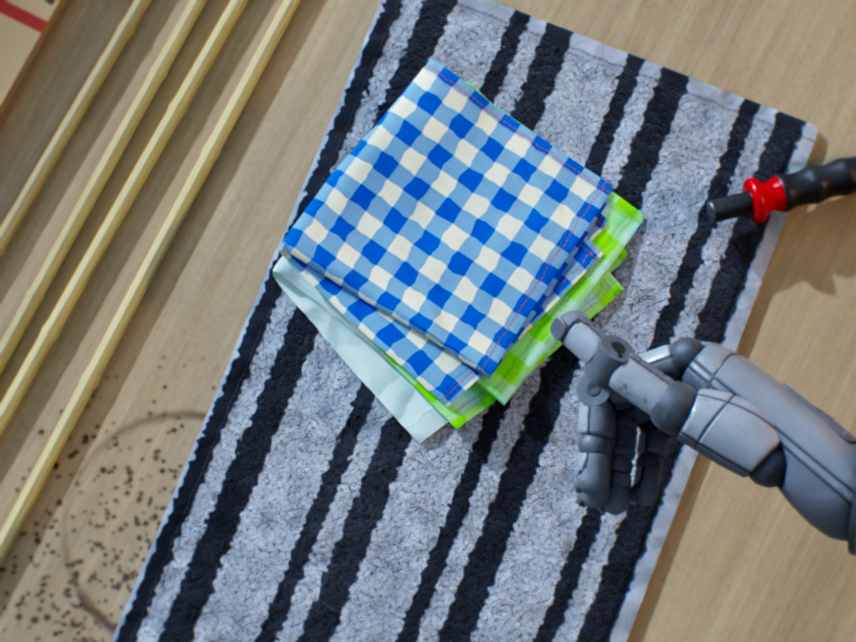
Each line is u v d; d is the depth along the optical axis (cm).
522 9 115.7
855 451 95.7
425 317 110.2
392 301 110.2
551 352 111.5
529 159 112.9
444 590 109.8
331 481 110.7
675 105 114.4
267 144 114.3
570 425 111.4
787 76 115.2
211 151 113.4
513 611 109.6
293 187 113.9
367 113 114.2
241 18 115.5
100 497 110.9
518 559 110.1
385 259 111.3
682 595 110.3
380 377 111.4
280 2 115.6
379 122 112.1
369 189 111.6
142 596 109.6
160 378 112.0
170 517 110.3
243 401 111.4
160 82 114.4
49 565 110.3
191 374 112.1
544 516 110.5
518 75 114.6
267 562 109.9
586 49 114.9
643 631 110.0
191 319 112.6
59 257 112.4
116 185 113.8
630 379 96.1
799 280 113.2
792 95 115.0
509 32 115.0
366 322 110.4
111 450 111.3
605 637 109.5
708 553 110.7
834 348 112.6
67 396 111.8
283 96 114.7
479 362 109.6
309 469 110.8
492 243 111.7
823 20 115.7
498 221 111.9
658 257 112.9
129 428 111.6
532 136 113.5
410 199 111.8
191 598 109.6
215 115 114.5
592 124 114.2
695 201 113.5
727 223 113.3
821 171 112.0
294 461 110.8
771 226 113.2
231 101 114.0
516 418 111.4
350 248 111.1
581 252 112.0
